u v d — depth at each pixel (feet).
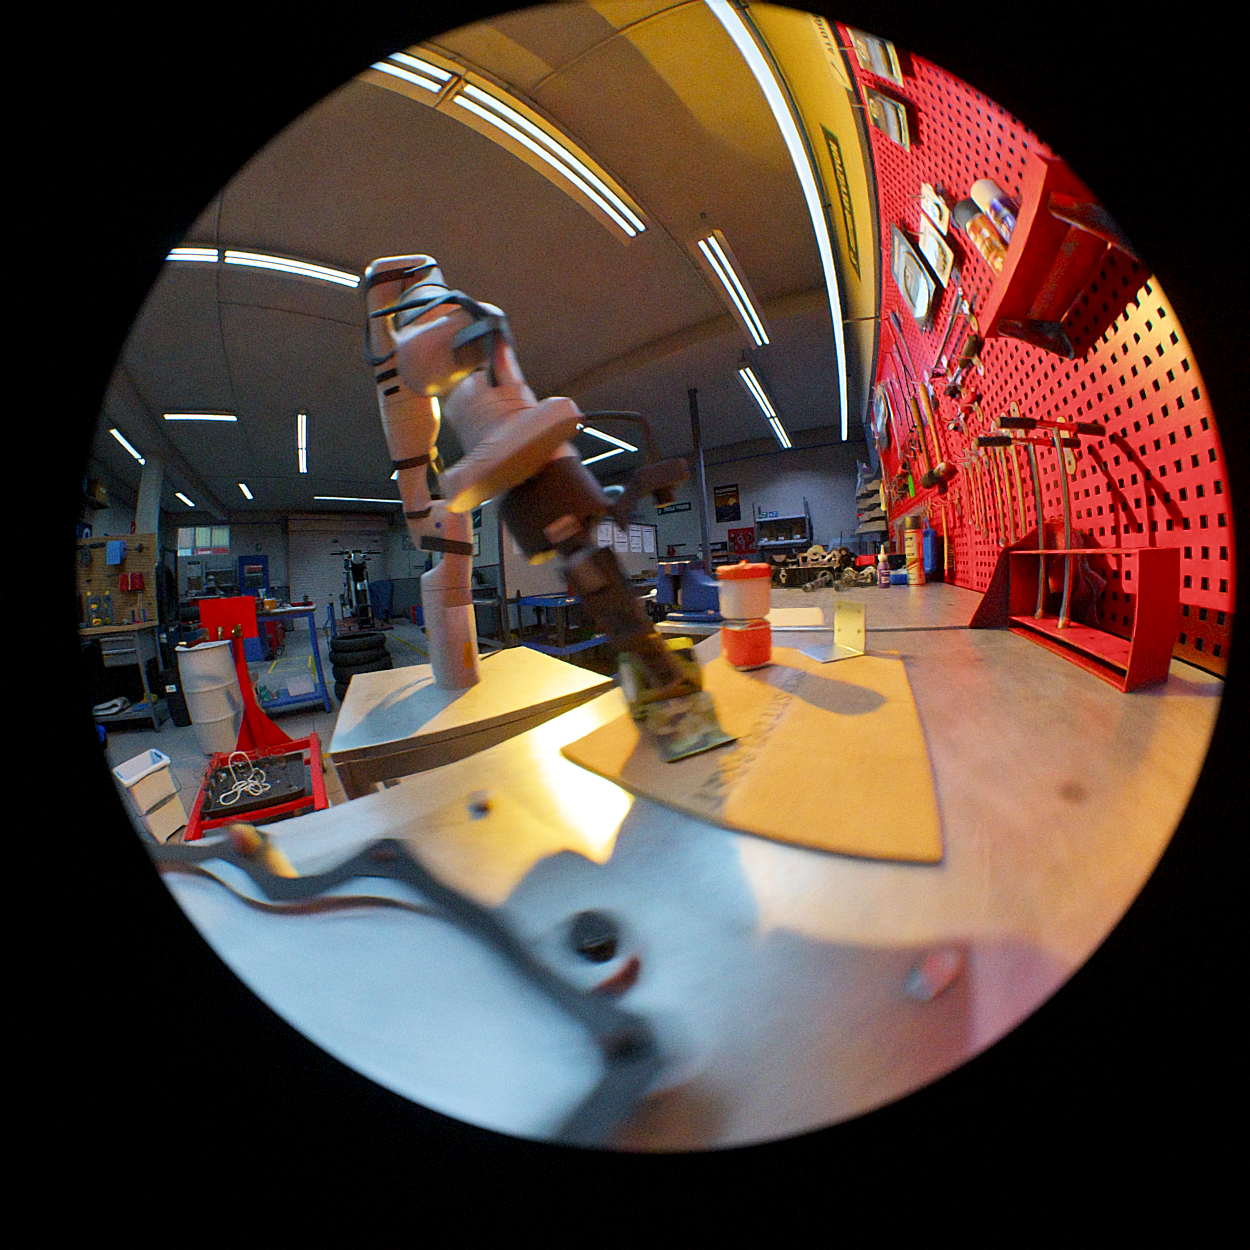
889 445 5.009
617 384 10.207
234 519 11.644
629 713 0.754
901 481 4.561
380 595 20.118
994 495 1.508
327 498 16.456
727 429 16.533
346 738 0.808
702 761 0.533
